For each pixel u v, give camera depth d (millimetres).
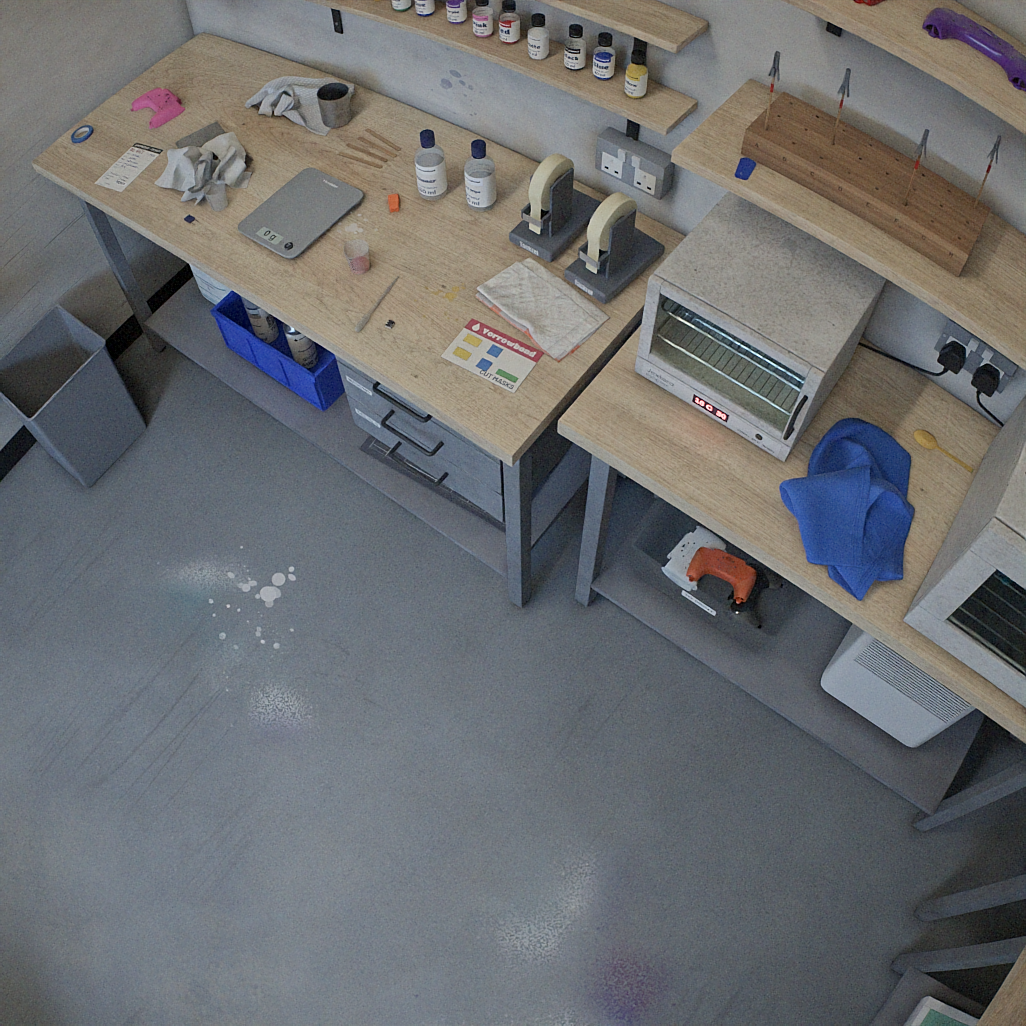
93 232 2383
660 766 2212
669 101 1457
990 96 828
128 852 2128
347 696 2305
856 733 2059
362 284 1720
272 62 2064
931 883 2043
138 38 2044
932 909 1890
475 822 2164
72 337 2479
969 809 1817
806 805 2154
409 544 2480
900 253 1176
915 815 2125
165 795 2194
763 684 2119
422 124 1922
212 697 2306
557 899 2080
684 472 1532
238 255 1767
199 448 2625
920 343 1563
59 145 1984
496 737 2254
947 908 1804
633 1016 1948
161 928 2044
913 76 1129
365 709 2290
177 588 2438
